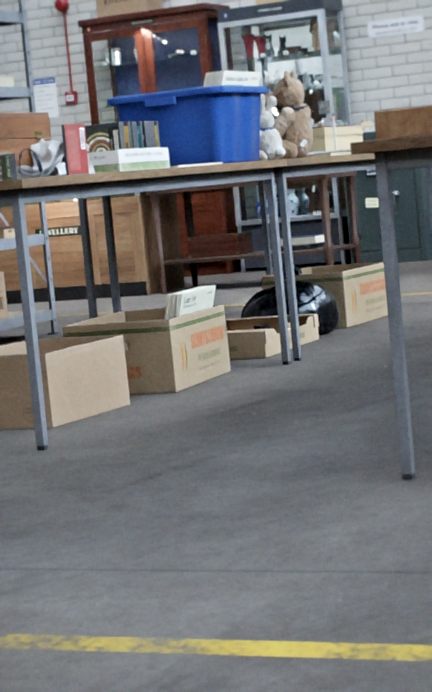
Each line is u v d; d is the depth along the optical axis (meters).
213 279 12.246
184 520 3.579
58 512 3.805
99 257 11.285
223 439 4.646
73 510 3.812
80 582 3.099
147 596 2.945
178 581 3.035
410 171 12.039
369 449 4.256
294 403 5.238
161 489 3.971
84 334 5.877
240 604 2.829
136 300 10.749
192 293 5.944
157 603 2.889
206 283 11.844
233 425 4.893
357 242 11.062
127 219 11.171
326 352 6.617
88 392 5.372
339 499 3.648
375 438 4.418
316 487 3.812
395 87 12.591
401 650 2.470
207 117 5.956
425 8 12.431
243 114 6.136
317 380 5.759
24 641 2.723
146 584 3.035
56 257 11.417
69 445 4.805
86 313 10.010
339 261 12.917
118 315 6.331
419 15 12.450
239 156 6.122
